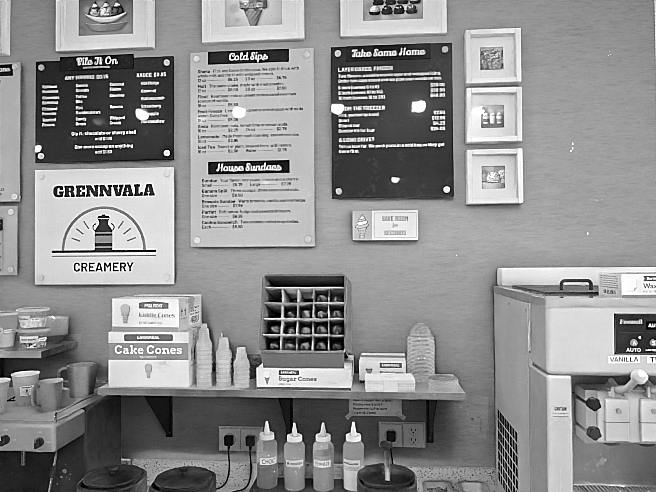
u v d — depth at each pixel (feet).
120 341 6.473
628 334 4.771
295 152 7.188
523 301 5.563
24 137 7.597
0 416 5.923
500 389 6.604
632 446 5.363
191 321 6.810
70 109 7.460
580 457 5.402
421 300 7.099
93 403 6.502
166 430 7.224
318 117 7.254
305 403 7.203
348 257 7.189
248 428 7.247
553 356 4.823
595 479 5.387
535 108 7.020
